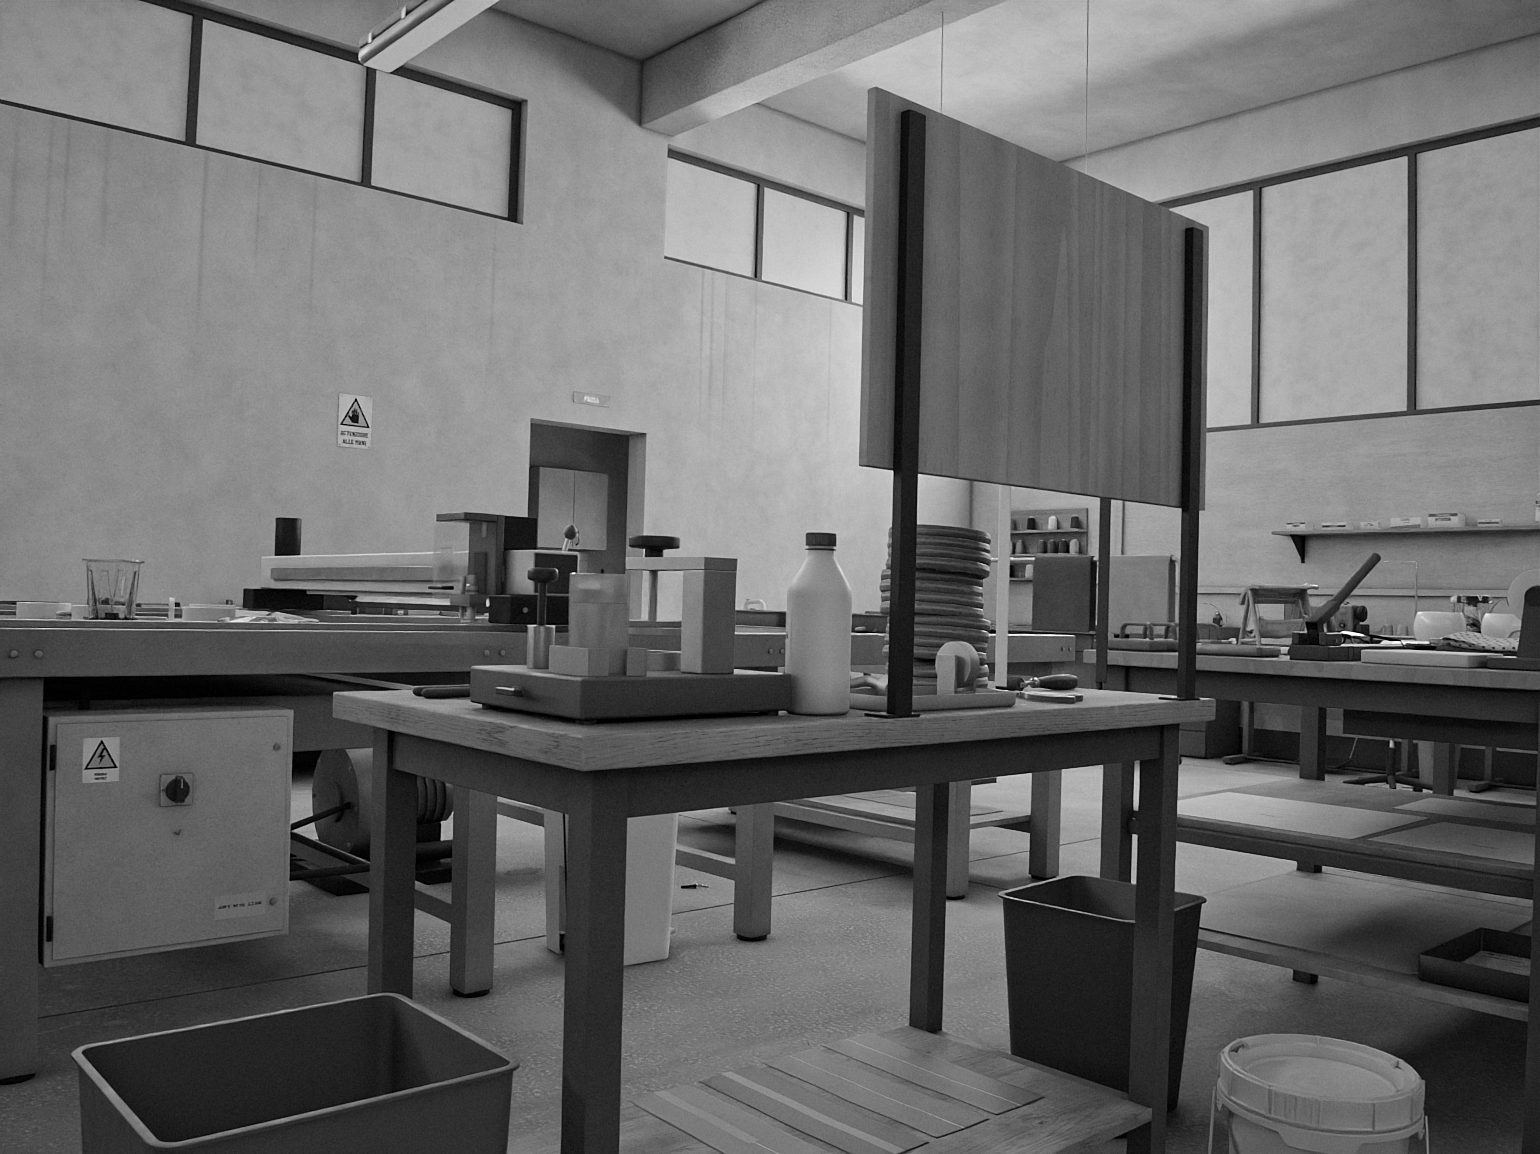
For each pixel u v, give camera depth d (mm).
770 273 9510
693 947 3643
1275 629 3158
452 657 3047
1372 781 7034
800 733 1441
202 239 6703
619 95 8468
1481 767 7783
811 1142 1855
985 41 8118
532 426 12655
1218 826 2664
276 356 6975
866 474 10042
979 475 1670
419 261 7533
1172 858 2037
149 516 6542
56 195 6226
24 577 6154
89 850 2540
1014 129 9622
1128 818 2800
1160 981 2018
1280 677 2531
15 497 6124
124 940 2583
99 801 2552
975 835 5571
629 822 3422
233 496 6828
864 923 3974
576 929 1321
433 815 4479
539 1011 3032
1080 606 6582
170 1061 1366
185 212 6642
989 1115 1970
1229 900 3035
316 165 7219
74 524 6304
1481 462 7838
